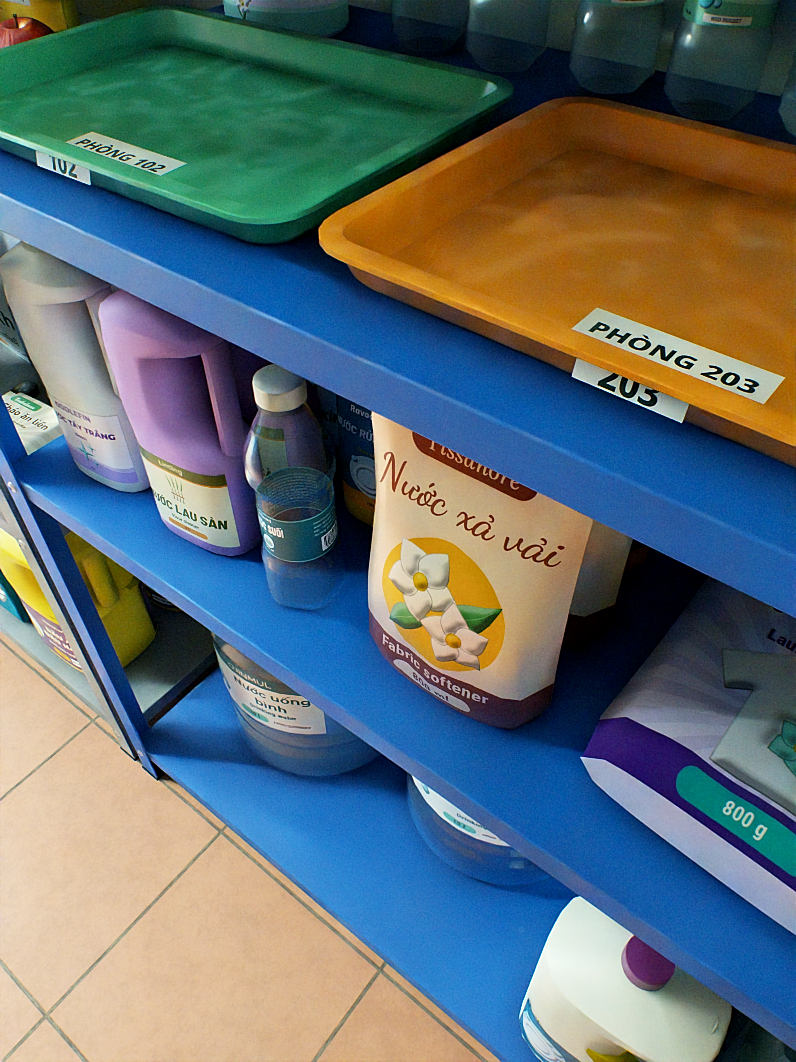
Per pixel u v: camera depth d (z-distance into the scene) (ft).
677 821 1.661
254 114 1.831
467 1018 3.099
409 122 1.791
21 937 3.557
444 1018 3.330
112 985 3.422
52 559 2.874
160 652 4.287
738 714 1.726
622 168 1.613
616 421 1.079
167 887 3.701
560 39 2.196
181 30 2.192
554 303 1.262
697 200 1.511
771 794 1.615
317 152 1.679
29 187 1.600
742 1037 2.667
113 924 3.592
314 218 1.421
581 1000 2.412
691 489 0.987
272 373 1.802
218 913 3.621
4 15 2.775
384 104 1.870
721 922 1.663
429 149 1.612
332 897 3.412
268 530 2.035
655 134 1.615
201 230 1.468
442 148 1.656
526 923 3.336
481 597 1.704
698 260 1.353
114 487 2.558
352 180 1.411
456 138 1.680
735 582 0.986
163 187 1.396
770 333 1.199
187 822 3.913
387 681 2.071
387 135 1.740
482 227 1.441
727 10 1.629
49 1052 3.255
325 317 1.262
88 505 2.526
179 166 1.629
